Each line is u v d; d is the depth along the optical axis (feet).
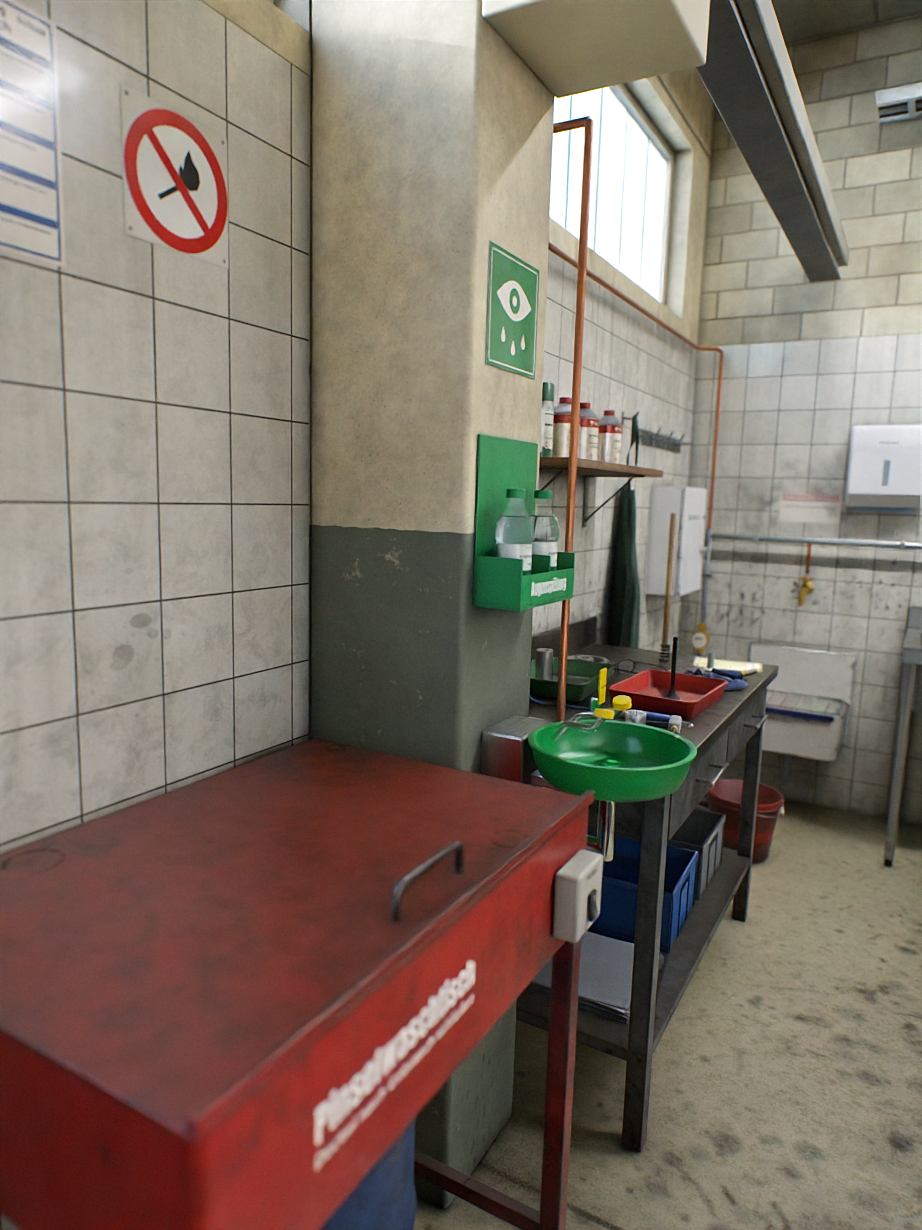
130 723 4.112
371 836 3.670
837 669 12.143
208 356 4.316
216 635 4.559
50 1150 2.279
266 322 4.656
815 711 11.361
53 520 3.644
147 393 4.008
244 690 4.792
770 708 11.582
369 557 4.938
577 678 7.705
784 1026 7.212
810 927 8.923
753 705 8.028
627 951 6.786
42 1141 2.294
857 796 12.260
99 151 3.661
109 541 3.904
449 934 2.986
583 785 4.454
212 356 4.339
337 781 4.356
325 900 3.083
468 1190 4.768
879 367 11.482
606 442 8.654
